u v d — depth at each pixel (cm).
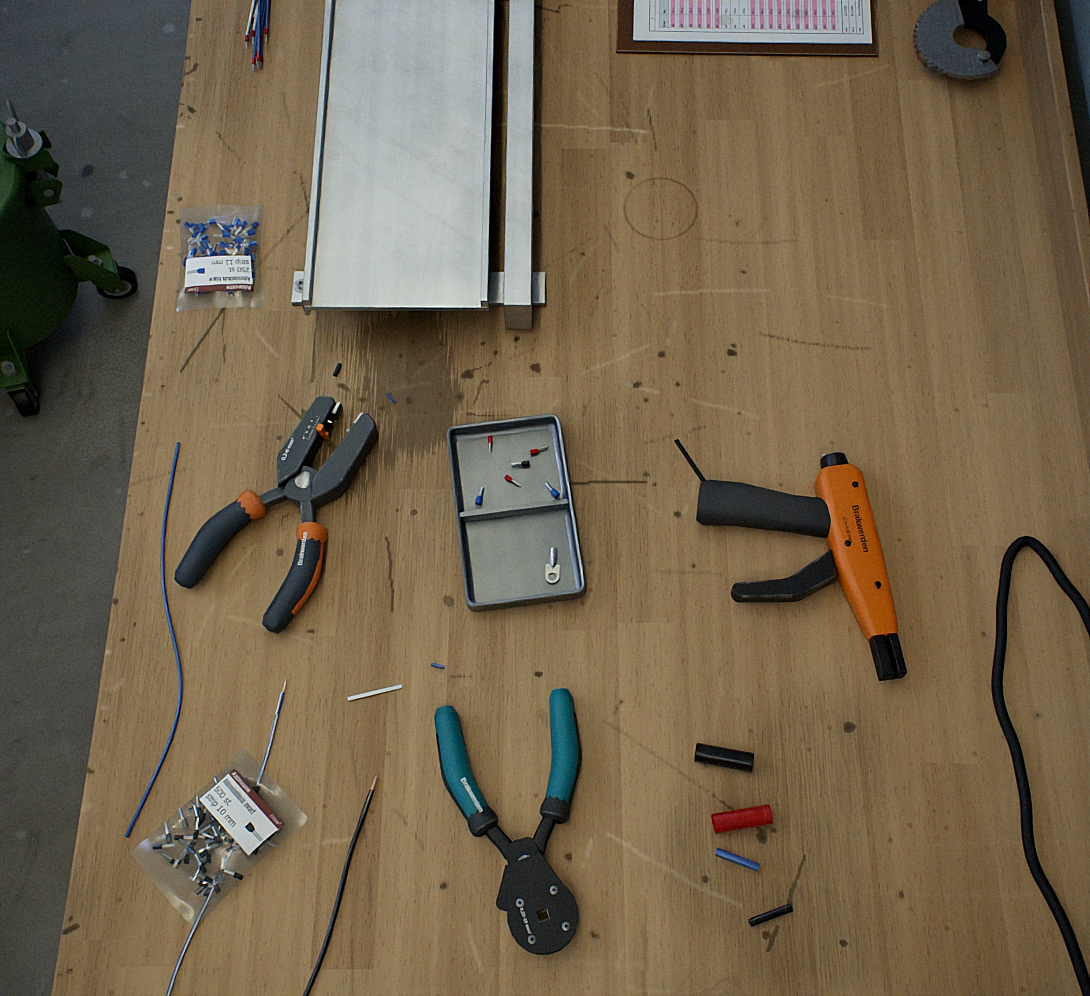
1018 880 91.9
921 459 104.3
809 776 94.7
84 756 186.2
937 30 118.6
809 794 94.2
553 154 116.0
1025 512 102.5
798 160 115.6
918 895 91.5
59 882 179.7
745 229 112.9
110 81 232.3
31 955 176.2
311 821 93.7
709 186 114.6
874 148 116.0
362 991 89.3
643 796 94.2
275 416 106.2
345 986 89.4
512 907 89.8
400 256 107.3
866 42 119.9
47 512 200.7
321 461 104.6
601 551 101.5
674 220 113.3
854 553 98.5
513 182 109.6
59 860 180.8
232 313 109.9
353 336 109.0
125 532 102.3
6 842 181.8
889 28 121.0
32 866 180.5
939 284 110.6
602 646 98.5
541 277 110.5
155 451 105.0
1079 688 97.1
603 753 95.4
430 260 107.2
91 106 230.2
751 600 98.6
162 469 104.4
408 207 109.2
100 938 90.8
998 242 112.1
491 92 112.4
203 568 99.5
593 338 108.8
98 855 92.9
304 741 95.9
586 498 103.2
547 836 91.8
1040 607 99.5
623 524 102.3
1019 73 118.9
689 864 92.4
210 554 99.7
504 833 92.0
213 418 106.1
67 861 180.7
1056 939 90.5
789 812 93.7
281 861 92.6
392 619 99.4
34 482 202.6
